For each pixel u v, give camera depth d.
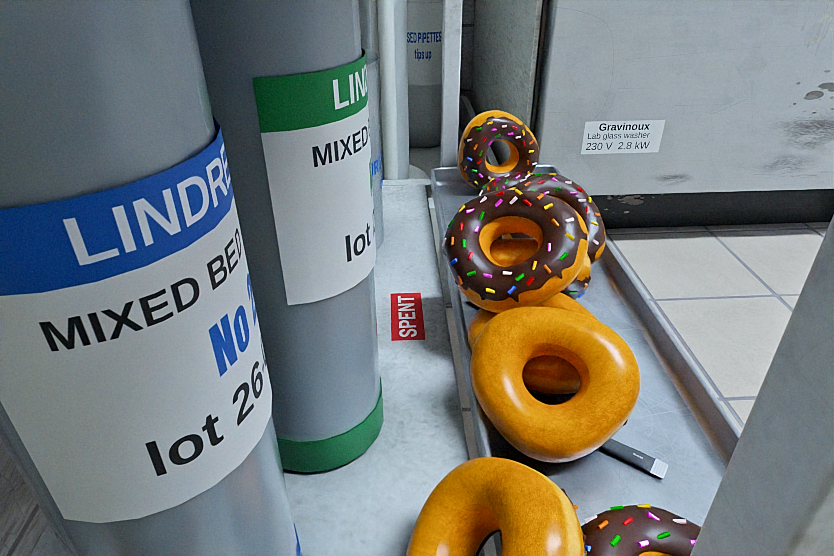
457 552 0.276
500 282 0.397
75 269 0.139
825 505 0.091
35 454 0.169
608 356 0.343
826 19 0.790
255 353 0.205
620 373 0.339
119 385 0.160
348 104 0.256
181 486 0.188
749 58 0.813
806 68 0.824
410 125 1.286
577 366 0.357
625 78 0.819
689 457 0.363
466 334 0.438
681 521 0.283
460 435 0.385
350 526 0.328
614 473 0.353
